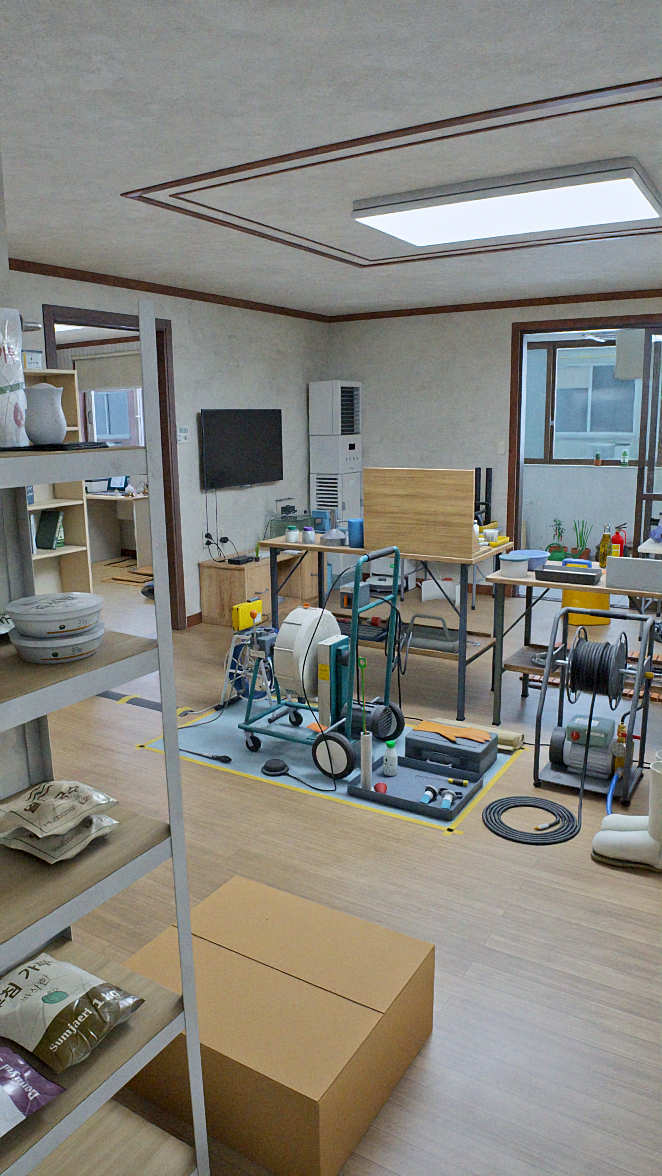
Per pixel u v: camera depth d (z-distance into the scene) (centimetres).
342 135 236.8
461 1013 189.6
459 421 629.4
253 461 591.2
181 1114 159.5
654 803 242.6
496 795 302.1
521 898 236.0
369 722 325.0
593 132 233.9
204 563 555.7
